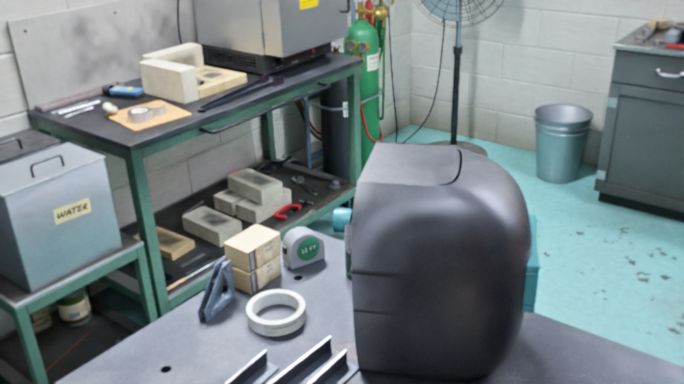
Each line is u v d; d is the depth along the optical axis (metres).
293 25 2.419
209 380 0.960
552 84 3.634
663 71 2.802
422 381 0.943
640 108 2.924
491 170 0.902
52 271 1.849
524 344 1.008
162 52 2.450
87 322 2.309
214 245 2.532
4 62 2.161
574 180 3.490
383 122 4.076
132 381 0.963
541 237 2.974
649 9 3.193
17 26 2.144
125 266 2.416
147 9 2.514
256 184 2.714
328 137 3.227
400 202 0.827
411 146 0.952
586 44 3.440
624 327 2.383
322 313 1.096
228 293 1.124
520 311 0.874
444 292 0.838
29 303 1.795
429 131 4.210
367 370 0.963
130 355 1.016
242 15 2.466
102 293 2.688
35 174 1.792
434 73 4.079
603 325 2.397
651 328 2.373
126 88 2.338
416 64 4.141
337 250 1.276
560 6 3.451
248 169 2.855
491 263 0.816
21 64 2.185
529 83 3.720
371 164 0.899
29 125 2.282
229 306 1.122
